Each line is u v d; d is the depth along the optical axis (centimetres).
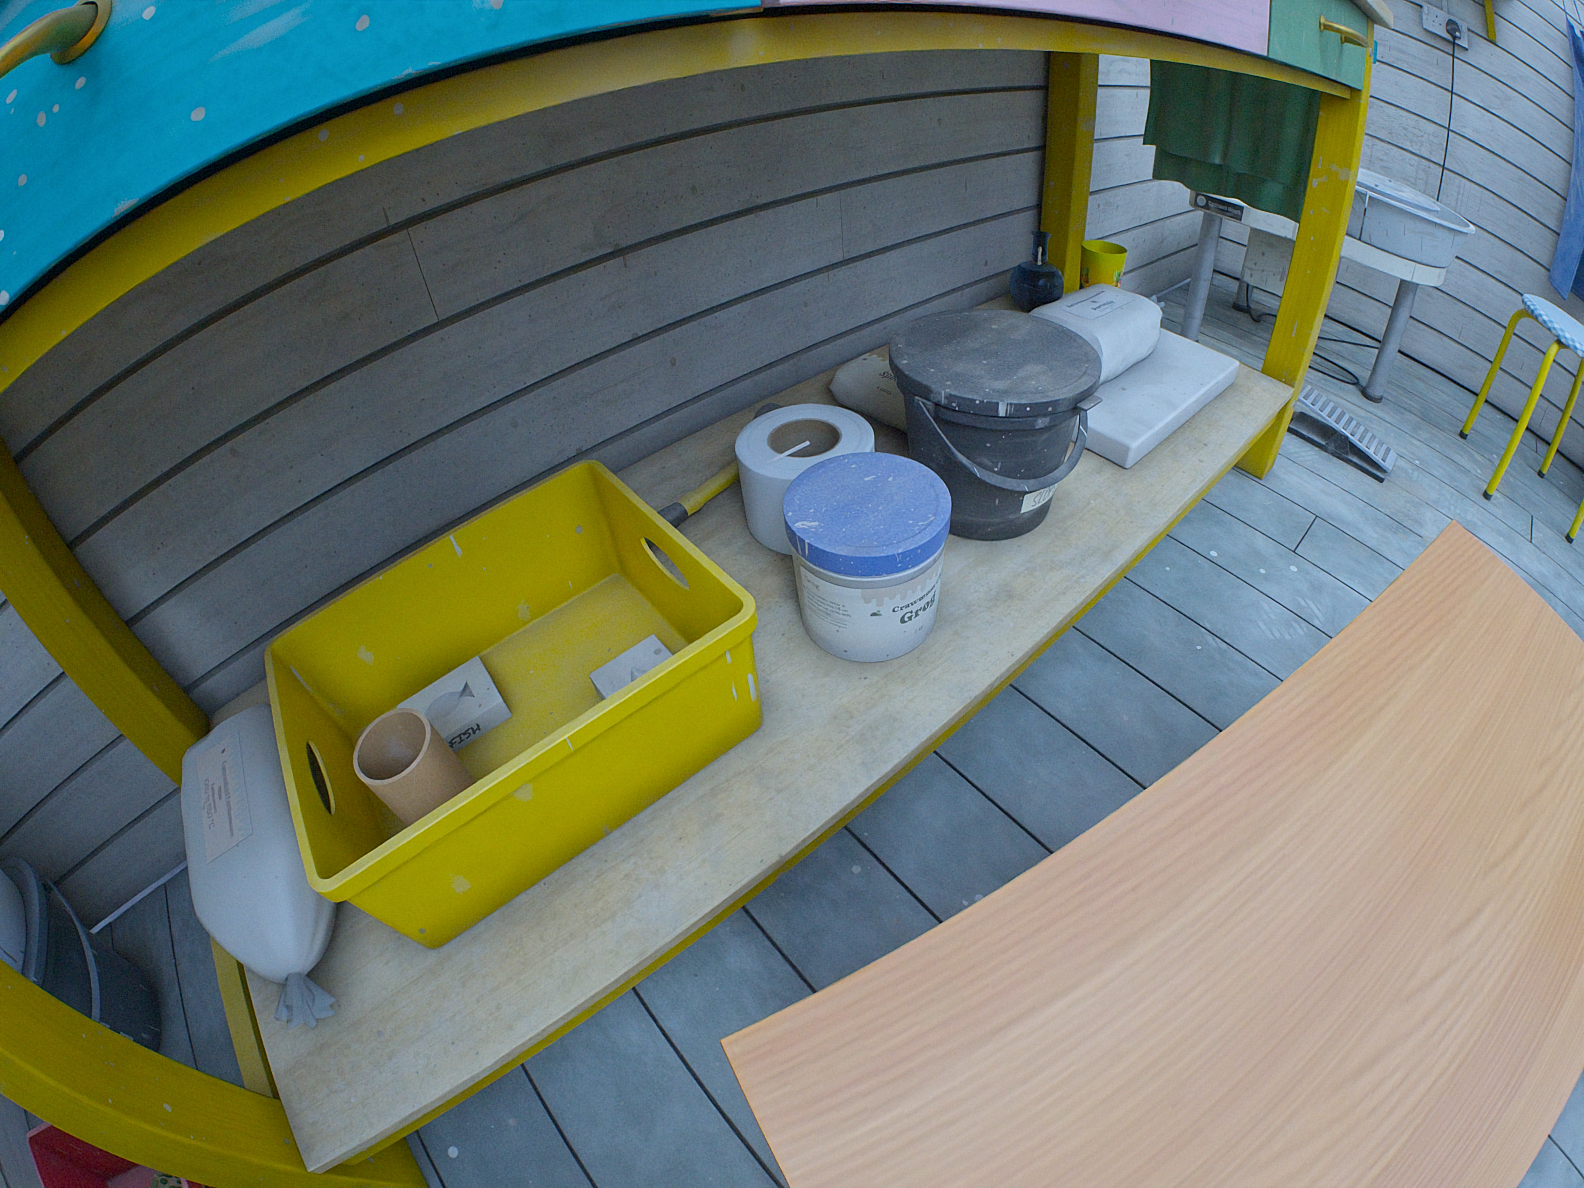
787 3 18.1
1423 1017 20.7
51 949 41.7
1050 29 27.4
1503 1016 18.6
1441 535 42.4
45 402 40.4
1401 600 38.4
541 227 68.7
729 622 50.1
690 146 73.9
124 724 54.5
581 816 51.1
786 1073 25.1
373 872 38.7
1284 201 91.7
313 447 64.7
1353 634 37.0
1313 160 73.1
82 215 9.1
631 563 71.9
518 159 62.6
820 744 59.8
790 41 20.8
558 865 52.7
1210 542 101.0
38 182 7.5
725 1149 52.5
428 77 27.5
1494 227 103.0
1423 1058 19.3
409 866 41.5
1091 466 84.2
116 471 49.7
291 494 65.4
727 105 73.3
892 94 86.1
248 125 11.2
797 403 100.6
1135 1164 20.4
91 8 5.2
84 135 7.9
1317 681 35.1
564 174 66.7
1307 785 30.7
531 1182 50.1
